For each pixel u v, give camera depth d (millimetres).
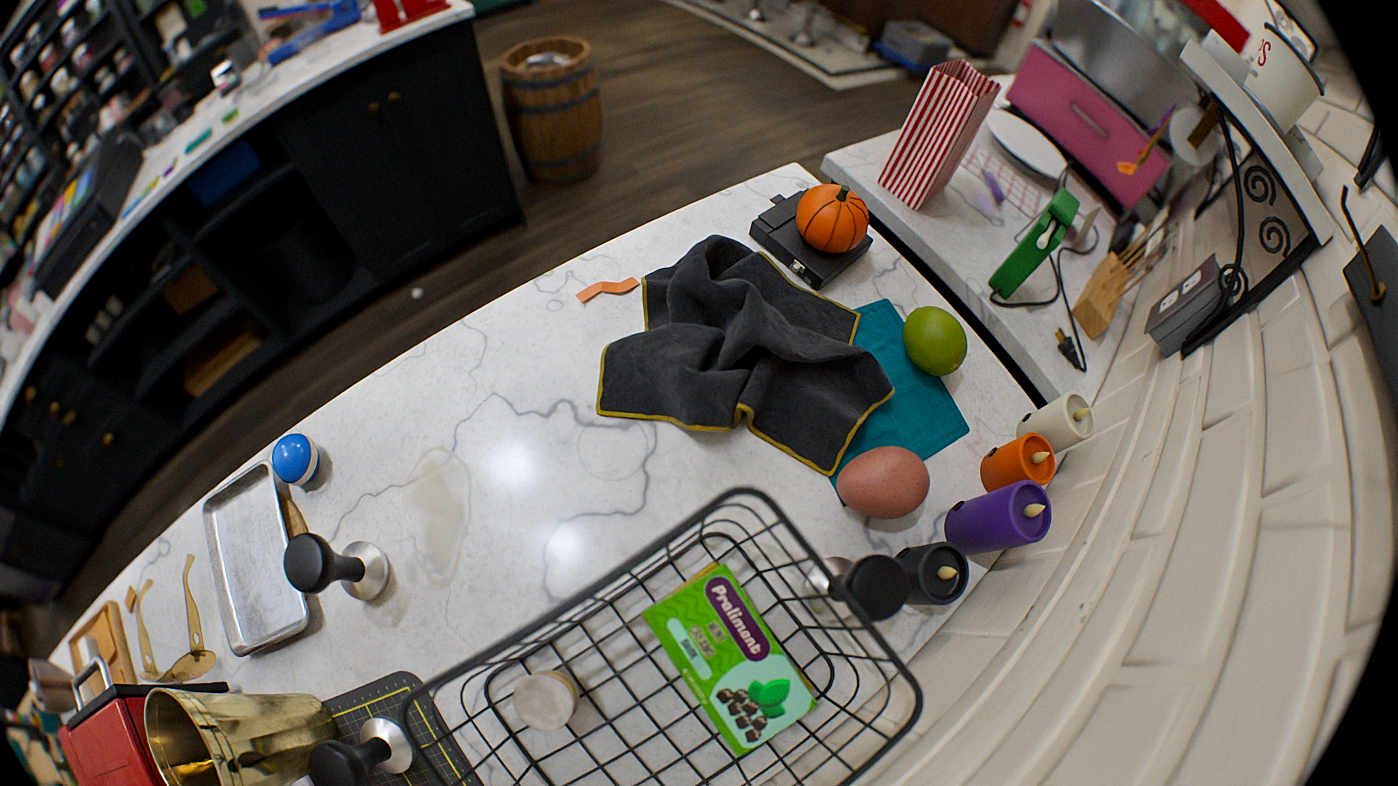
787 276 448
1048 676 157
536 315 416
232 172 815
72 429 618
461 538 325
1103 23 400
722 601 275
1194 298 231
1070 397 324
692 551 331
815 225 399
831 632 304
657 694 282
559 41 1415
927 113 409
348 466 342
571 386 386
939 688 232
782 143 1982
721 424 342
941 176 482
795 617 306
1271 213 156
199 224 794
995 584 298
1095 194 633
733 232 471
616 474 354
